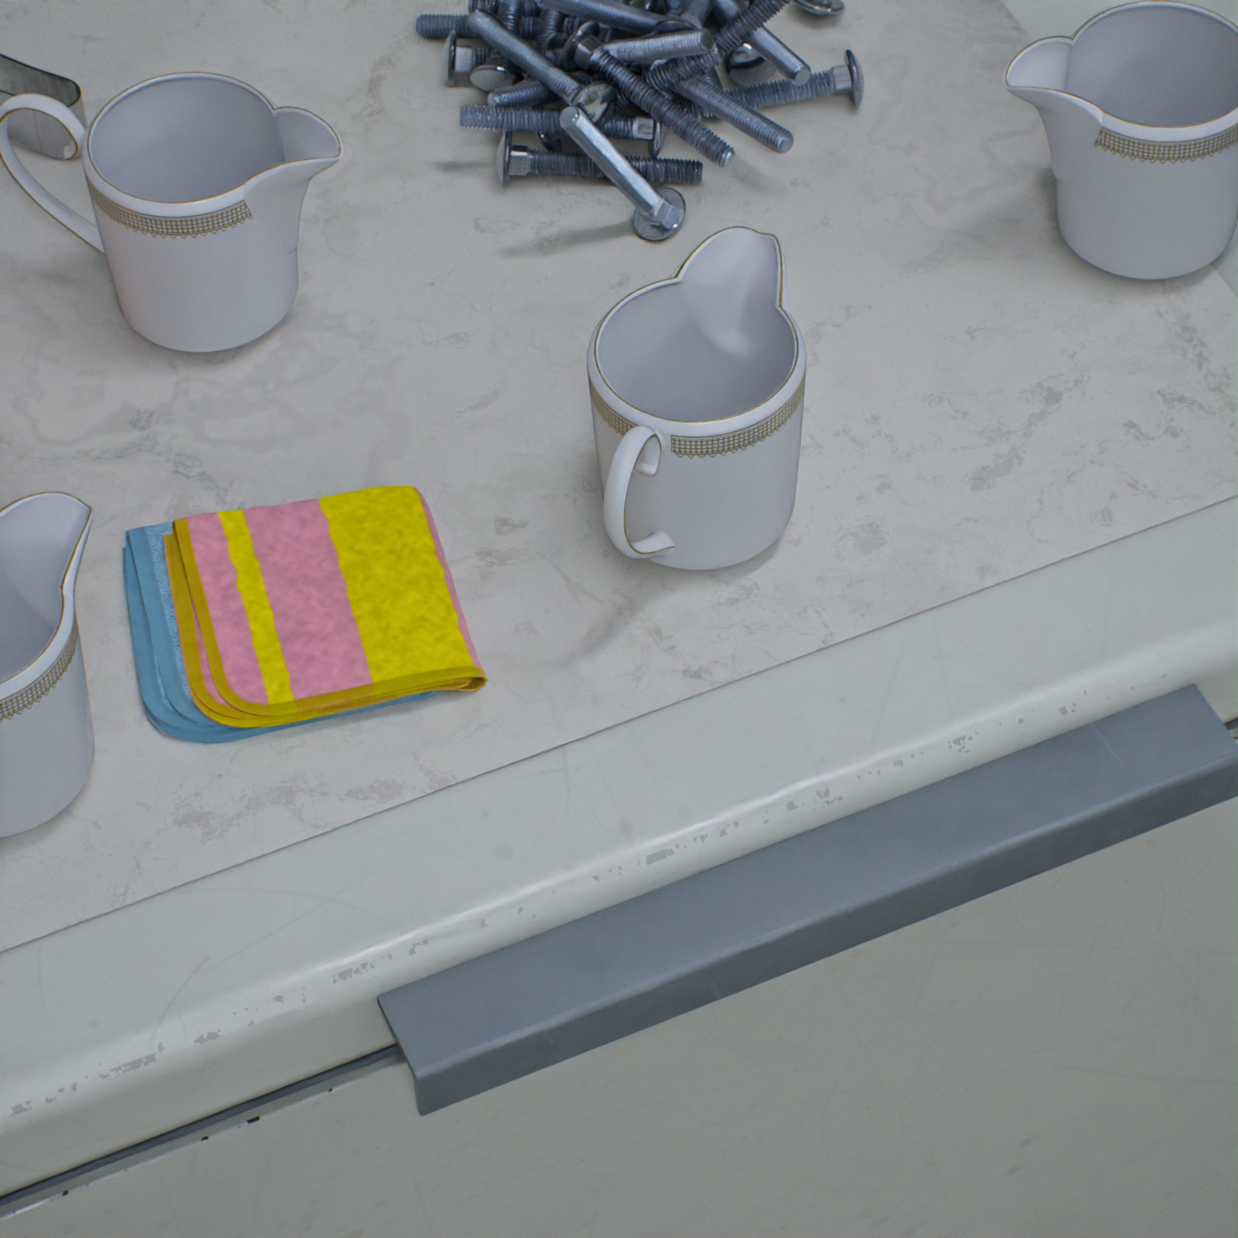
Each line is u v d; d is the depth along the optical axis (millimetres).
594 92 1358
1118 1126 1464
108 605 1257
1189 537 1264
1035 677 1226
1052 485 1280
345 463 1296
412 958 1166
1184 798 1223
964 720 1216
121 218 1274
